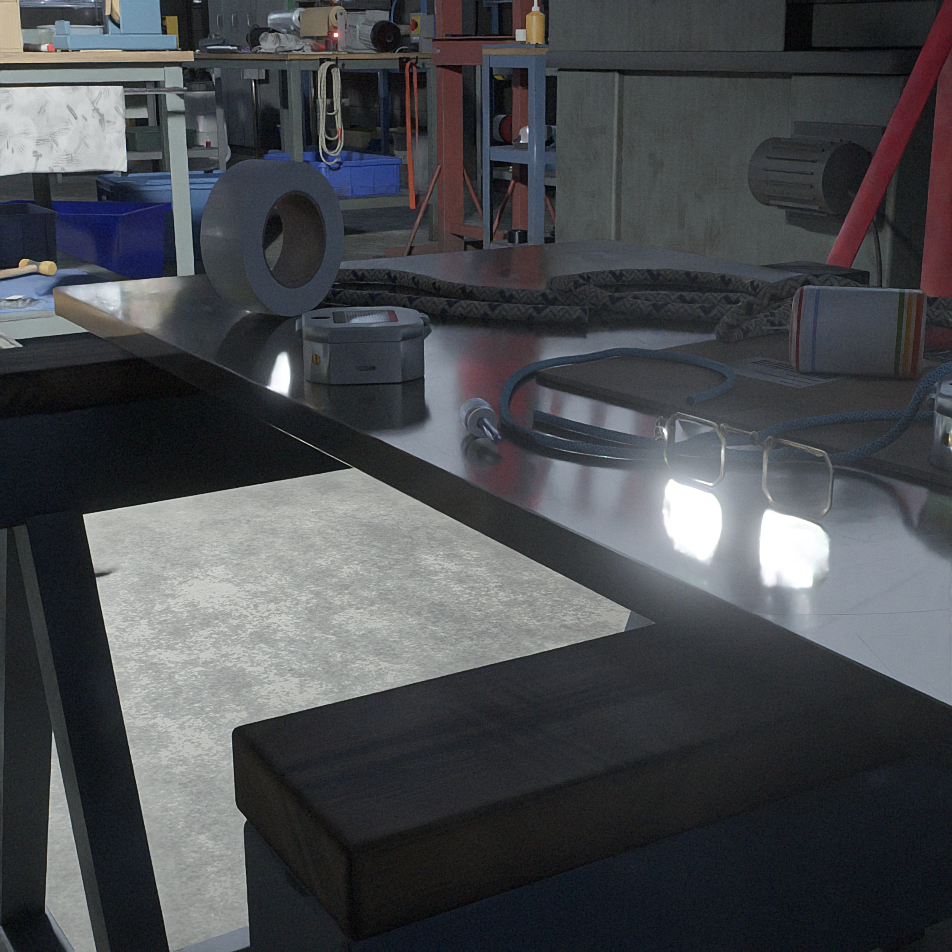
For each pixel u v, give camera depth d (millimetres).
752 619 519
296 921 457
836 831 524
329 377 871
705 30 4088
